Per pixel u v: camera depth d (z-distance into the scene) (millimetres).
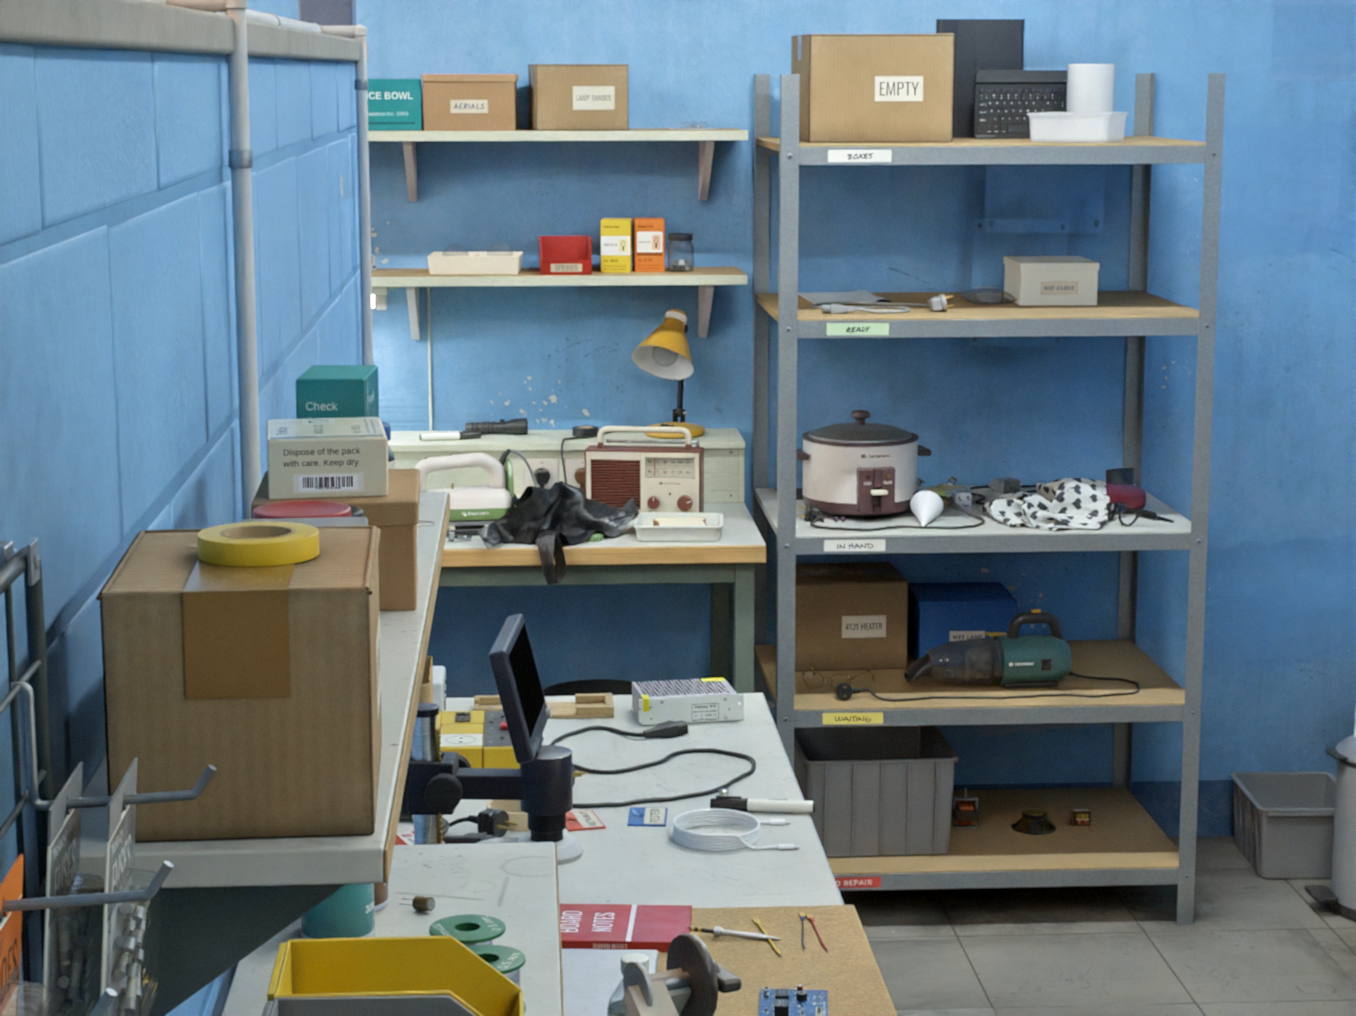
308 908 1175
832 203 5541
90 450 1353
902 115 5055
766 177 5514
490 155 5477
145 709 1145
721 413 5610
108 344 1416
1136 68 5528
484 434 5516
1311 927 5242
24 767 1166
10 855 1133
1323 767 5847
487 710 3660
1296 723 5823
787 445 5023
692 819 3140
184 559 1217
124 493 1466
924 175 5542
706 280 5305
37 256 1213
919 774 5265
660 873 2962
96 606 1363
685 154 5502
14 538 1148
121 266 1466
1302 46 5542
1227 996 4852
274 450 1639
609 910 2766
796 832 3121
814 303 5291
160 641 1140
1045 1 5490
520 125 5469
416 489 1685
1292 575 5759
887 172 5536
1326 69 5554
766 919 2772
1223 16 5520
